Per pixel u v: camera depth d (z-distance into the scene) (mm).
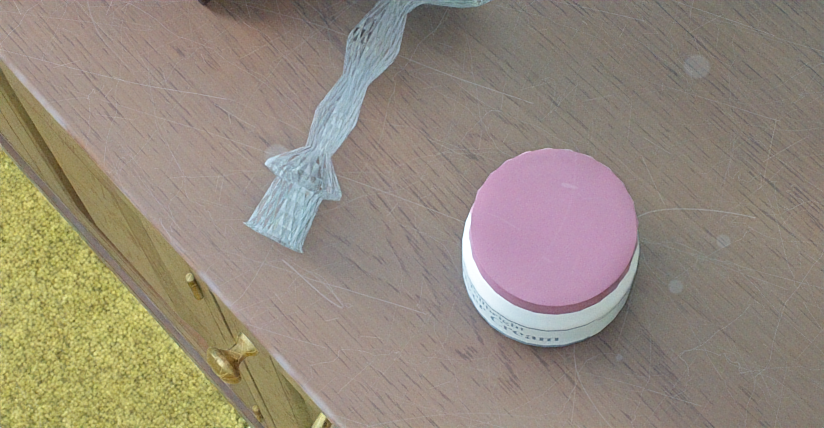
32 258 1752
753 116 878
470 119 882
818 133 874
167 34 901
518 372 838
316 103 887
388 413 833
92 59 898
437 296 852
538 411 832
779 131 875
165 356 1715
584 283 786
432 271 856
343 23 901
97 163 881
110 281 1742
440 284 854
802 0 898
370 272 857
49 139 1282
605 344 842
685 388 834
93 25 904
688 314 846
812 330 841
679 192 866
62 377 1711
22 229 1762
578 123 879
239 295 855
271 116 885
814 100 880
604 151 874
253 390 1376
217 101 888
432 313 849
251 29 901
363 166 875
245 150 879
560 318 802
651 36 894
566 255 791
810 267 852
